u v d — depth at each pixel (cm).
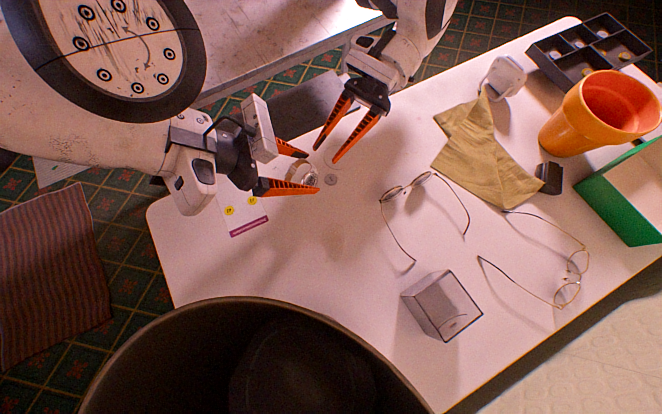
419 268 47.5
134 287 115.9
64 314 111.4
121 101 16.3
